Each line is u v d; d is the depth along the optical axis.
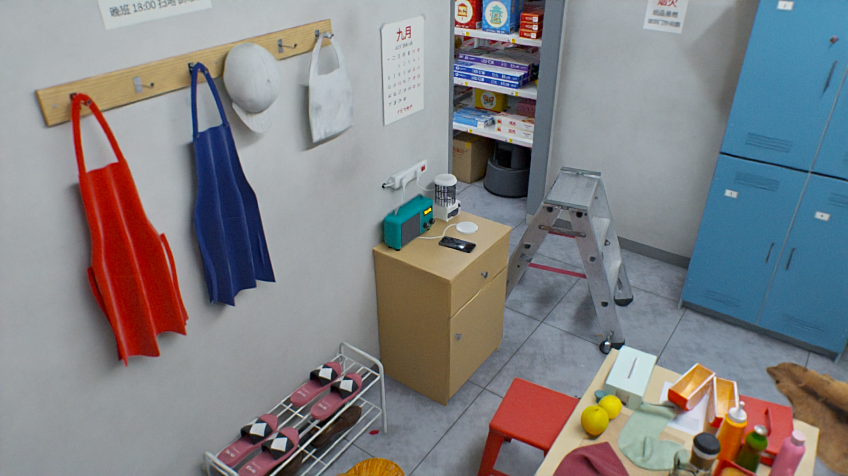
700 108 3.197
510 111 4.623
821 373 2.864
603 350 2.978
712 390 1.727
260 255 1.943
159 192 1.630
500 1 3.821
